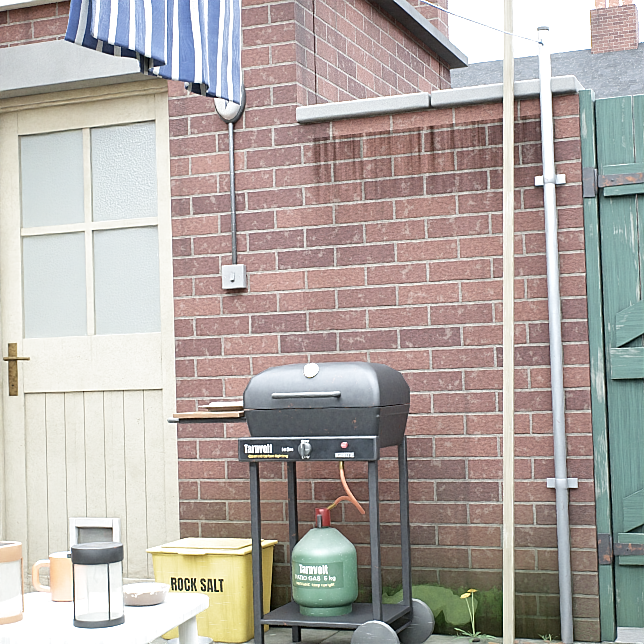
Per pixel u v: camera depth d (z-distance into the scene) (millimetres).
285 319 4433
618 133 4062
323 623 3789
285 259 4440
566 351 4069
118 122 4885
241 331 4495
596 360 4045
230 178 4508
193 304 4568
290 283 4430
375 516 3739
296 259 4425
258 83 4498
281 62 4468
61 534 4939
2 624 2401
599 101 4087
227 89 1744
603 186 4050
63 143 4997
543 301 4101
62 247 4985
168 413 4768
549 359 4088
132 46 1471
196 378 4555
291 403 3843
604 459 4026
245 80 4518
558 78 4075
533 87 4103
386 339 4294
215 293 4537
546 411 4087
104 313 4906
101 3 1428
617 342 4024
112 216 4905
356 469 4320
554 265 4045
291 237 4434
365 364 3841
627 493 4018
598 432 4036
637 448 4011
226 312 4518
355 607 4017
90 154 4939
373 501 3742
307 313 4403
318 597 3864
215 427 4521
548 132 4064
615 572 4025
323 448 3762
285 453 3807
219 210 4541
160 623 2370
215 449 4519
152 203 4842
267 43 4490
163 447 4785
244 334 4490
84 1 1432
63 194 4990
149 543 4795
